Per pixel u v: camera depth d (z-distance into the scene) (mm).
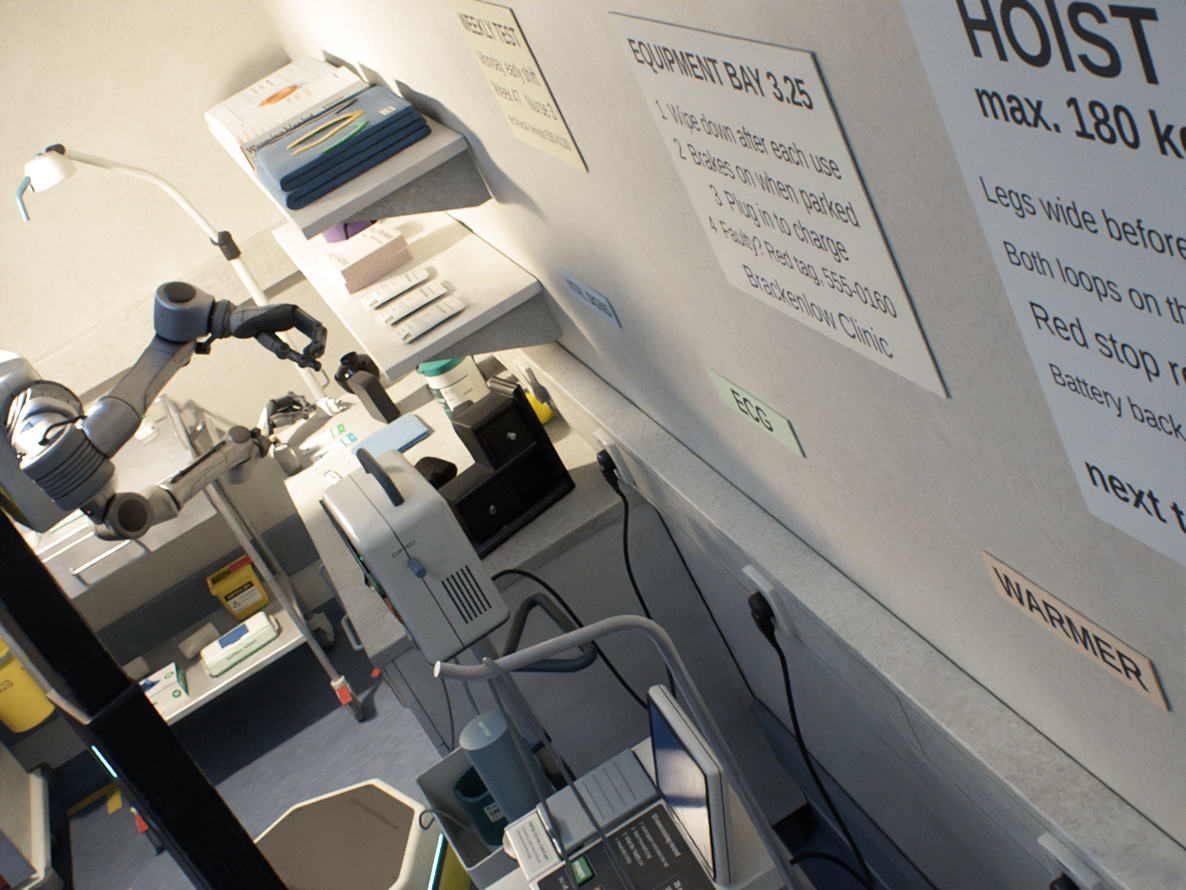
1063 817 1445
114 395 2521
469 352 2708
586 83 1724
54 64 4161
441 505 2253
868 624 1791
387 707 4407
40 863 4134
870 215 1193
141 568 4647
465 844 2701
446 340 2661
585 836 2049
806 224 1329
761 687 2954
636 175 1746
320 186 2631
